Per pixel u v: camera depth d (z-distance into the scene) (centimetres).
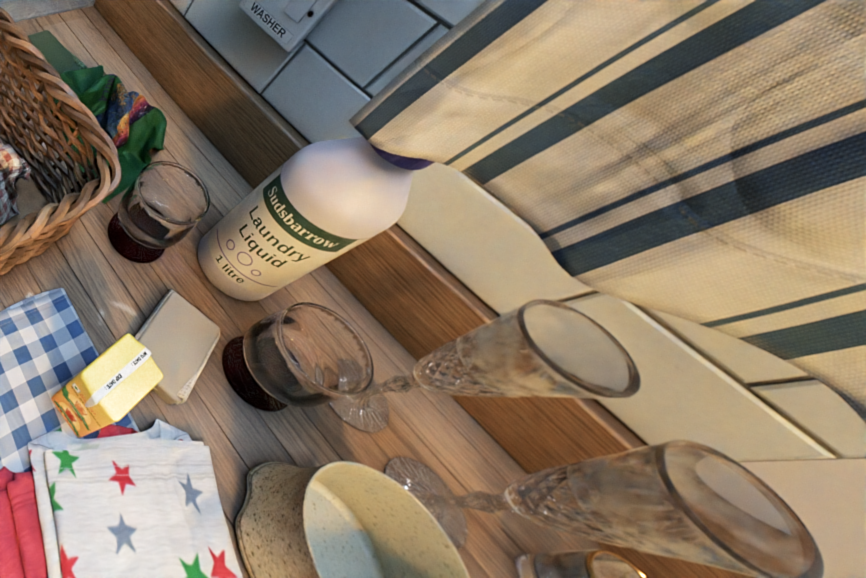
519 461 51.9
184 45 67.4
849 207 20.0
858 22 19.6
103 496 39.9
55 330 48.7
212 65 64.6
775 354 23.5
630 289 24.7
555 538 49.2
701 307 23.9
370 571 43.3
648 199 23.8
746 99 21.6
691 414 42.7
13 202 51.9
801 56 20.5
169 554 38.7
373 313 57.9
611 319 43.9
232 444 47.0
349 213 41.0
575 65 24.4
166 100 71.9
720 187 22.2
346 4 51.1
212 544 40.5
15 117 56.6
